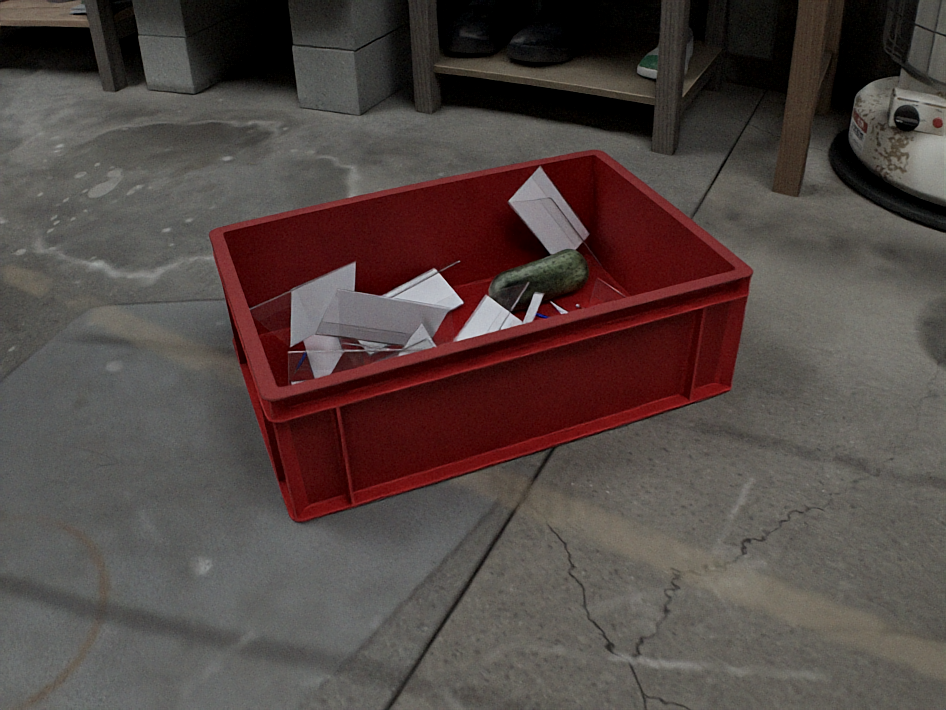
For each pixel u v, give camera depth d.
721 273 0.942
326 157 1.547
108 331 1.144
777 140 1.572
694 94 1.598
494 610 0.781
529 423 0.928
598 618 0.769
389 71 1.743
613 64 1.616
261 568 0.824
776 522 0.847
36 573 0.818
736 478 0.898
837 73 1.688
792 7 1.649
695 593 0.785
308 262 1.077
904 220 1.329
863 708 0.677
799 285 1.181
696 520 0.855
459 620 0.773
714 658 0.729
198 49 1.821
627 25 1.842
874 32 1.597
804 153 1.338
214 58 1.875
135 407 1.017
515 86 1.803
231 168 1.533
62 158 1.631
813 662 0.718
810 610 0.761
